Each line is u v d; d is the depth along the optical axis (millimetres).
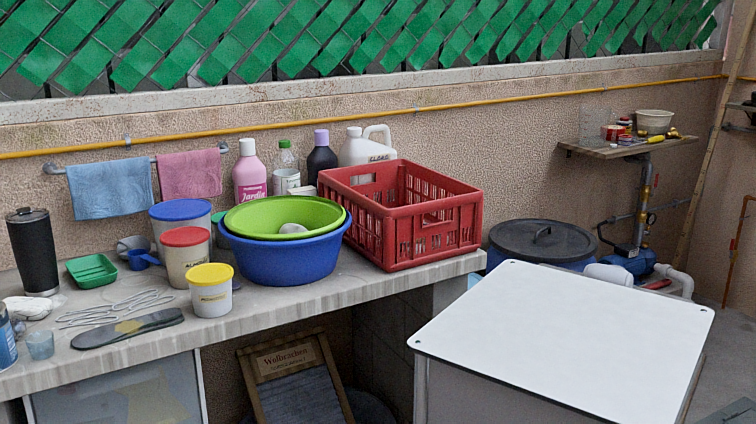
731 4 2733
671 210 2955
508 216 2409
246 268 1460
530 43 2237
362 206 1576
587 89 2399
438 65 2167
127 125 1603
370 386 2119
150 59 1612
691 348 1062
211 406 1980
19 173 1510
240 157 1728
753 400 2319
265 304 1374
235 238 1400
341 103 1897
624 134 2391
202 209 1561
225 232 1430
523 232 2279
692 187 2987
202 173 1669
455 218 1578
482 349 1061
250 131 1759
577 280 1314
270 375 1956
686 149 2872
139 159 1581
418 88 2028
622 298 1236
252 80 1762
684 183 2944
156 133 1646
